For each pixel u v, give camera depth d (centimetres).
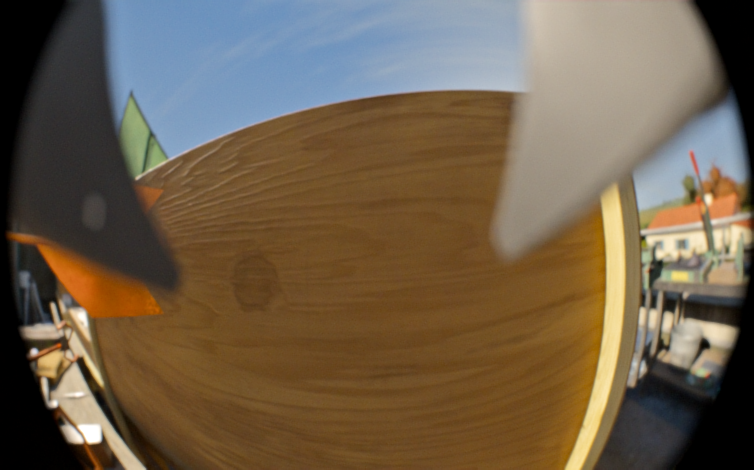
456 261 17.4
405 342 17.1
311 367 17.7
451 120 18.7
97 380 22.0
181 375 19.1
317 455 16.4
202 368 18.8
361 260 18.2
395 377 16.9
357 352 17.4
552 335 15.5
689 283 35.2
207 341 19.1
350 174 19.1
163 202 21.9
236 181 20.5
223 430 17.7
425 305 17.3
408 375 16.8
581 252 16.0
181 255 20.6
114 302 11.4
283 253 19.0
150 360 20.1
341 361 17.5
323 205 19.1
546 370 15.1
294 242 19.0
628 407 51.3
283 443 16.9
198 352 19.1
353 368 17.3
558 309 15.8
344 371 17.4
